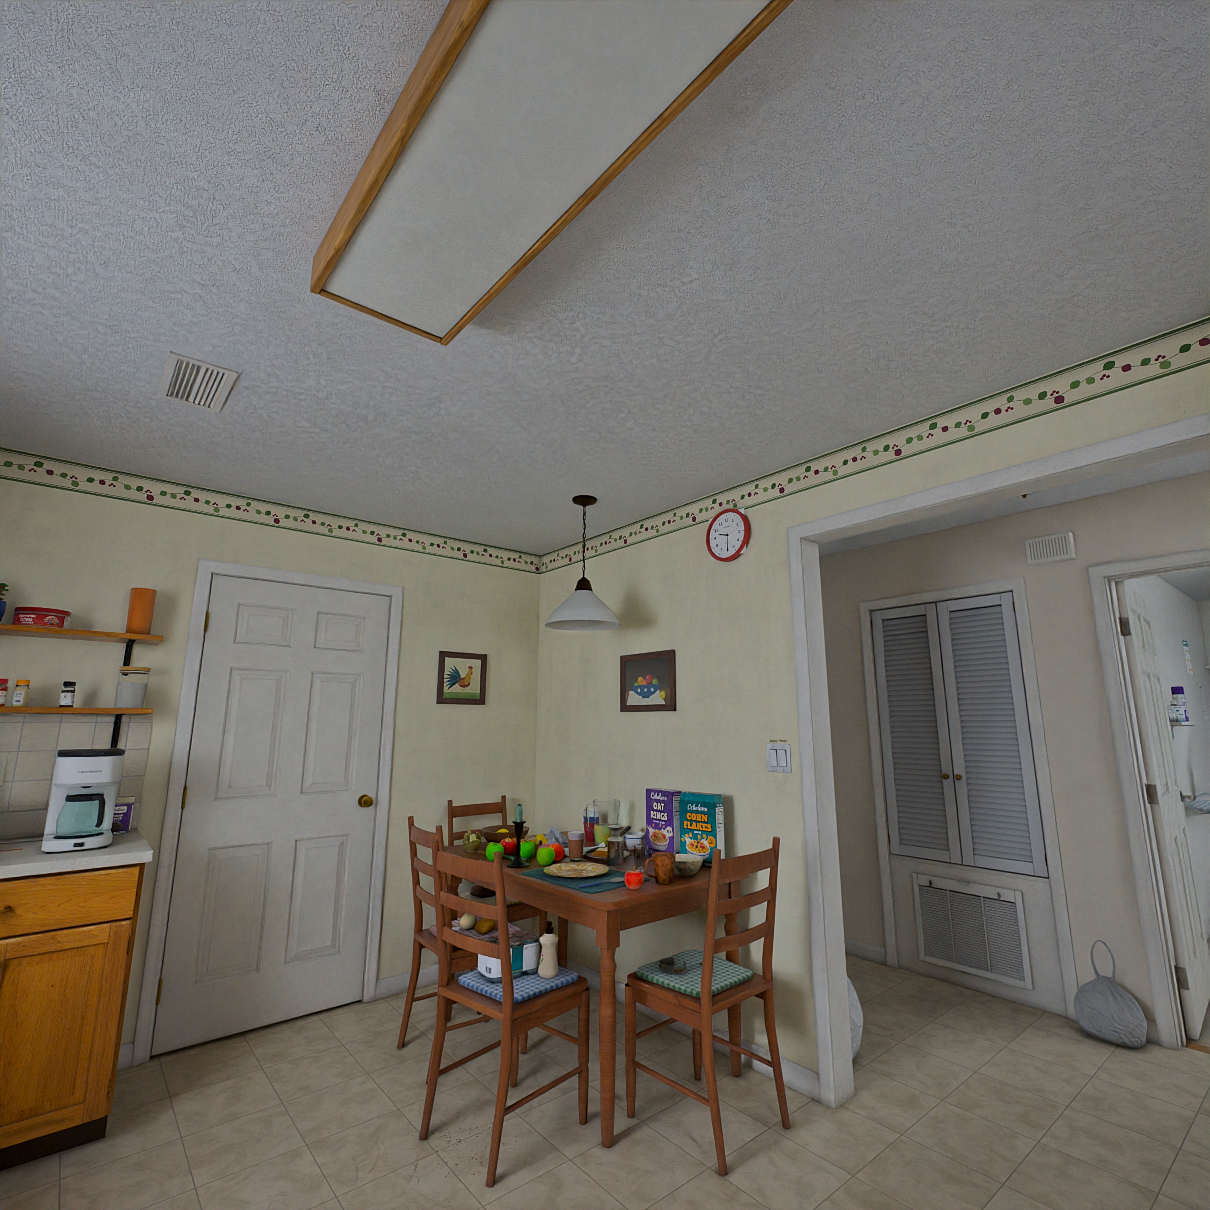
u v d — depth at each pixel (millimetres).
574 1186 1880
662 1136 2108
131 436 2494
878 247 1507
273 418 2348
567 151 1155
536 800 3906
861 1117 2209
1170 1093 2353
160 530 2886
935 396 2191
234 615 3024
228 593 3022
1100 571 3079
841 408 2274
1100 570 3079
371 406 2259
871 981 3379
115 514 2789
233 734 2952
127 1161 1988
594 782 3508
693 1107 2267
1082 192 1351
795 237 1476
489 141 1136
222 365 2001
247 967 2854
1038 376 2065
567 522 3556
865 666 3928
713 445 2576
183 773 2796
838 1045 2322
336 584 3342
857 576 4061
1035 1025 2884
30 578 2577
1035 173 1304
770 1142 2077
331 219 1423
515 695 3944
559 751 3790
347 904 3150
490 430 2444
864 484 2491
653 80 1028
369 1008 3059
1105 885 2920
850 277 1608
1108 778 2962
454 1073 2489
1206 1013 3004
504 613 3983
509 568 4056
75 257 1538
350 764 3268
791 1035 2429
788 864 2532
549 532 3742
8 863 1992
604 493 3110
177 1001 2672
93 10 1006
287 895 2990
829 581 4210
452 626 3741
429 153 1159
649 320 1779
